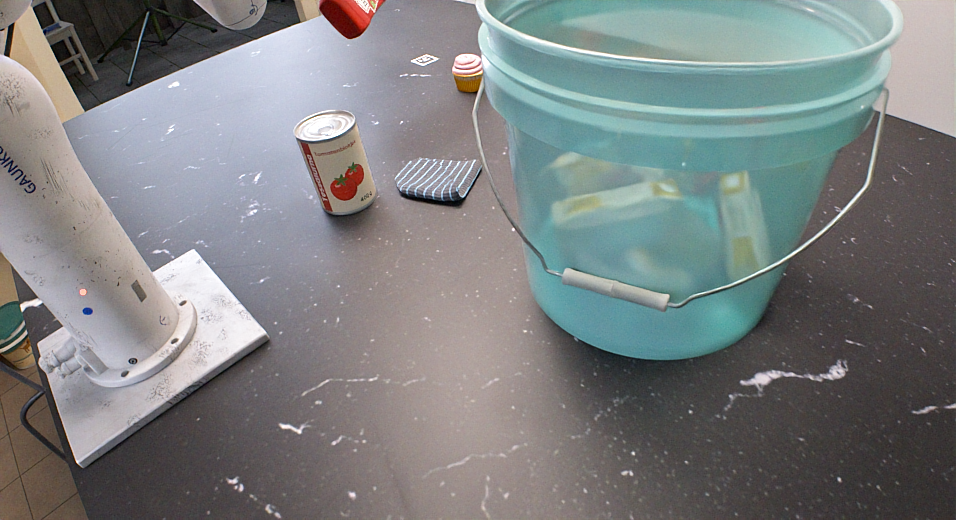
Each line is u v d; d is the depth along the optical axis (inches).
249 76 41.59
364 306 21.62
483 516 15.09
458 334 20.18
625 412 17.25
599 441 16.57
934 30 26.15
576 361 18.88
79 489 16.12
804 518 14.23
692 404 17.28
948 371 17.20
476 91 35.81
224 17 23.96
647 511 14.85
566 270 16.46
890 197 24.52
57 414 18.42
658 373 18.26
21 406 57.89
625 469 15.83
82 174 15.81
